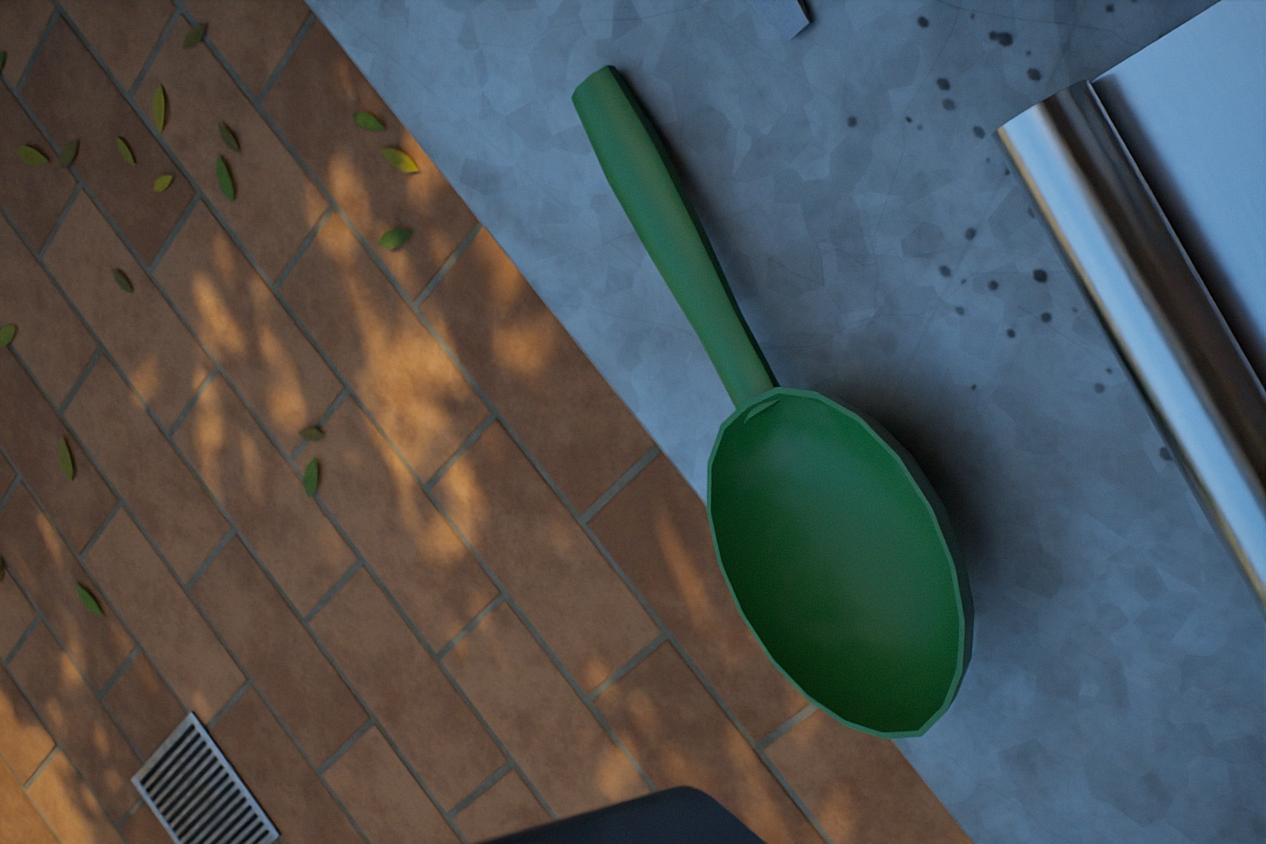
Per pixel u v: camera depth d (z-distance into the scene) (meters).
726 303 0.408
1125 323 0.345
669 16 0.414
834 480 0.419
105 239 1.877
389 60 0.469
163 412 1.905
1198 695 0.384
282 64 1.650
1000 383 0.391
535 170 0.451
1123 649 0.392
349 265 1.672
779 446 0.419
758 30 0.401
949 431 0.402
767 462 0.421
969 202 0.382
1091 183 0.342
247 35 1.664
